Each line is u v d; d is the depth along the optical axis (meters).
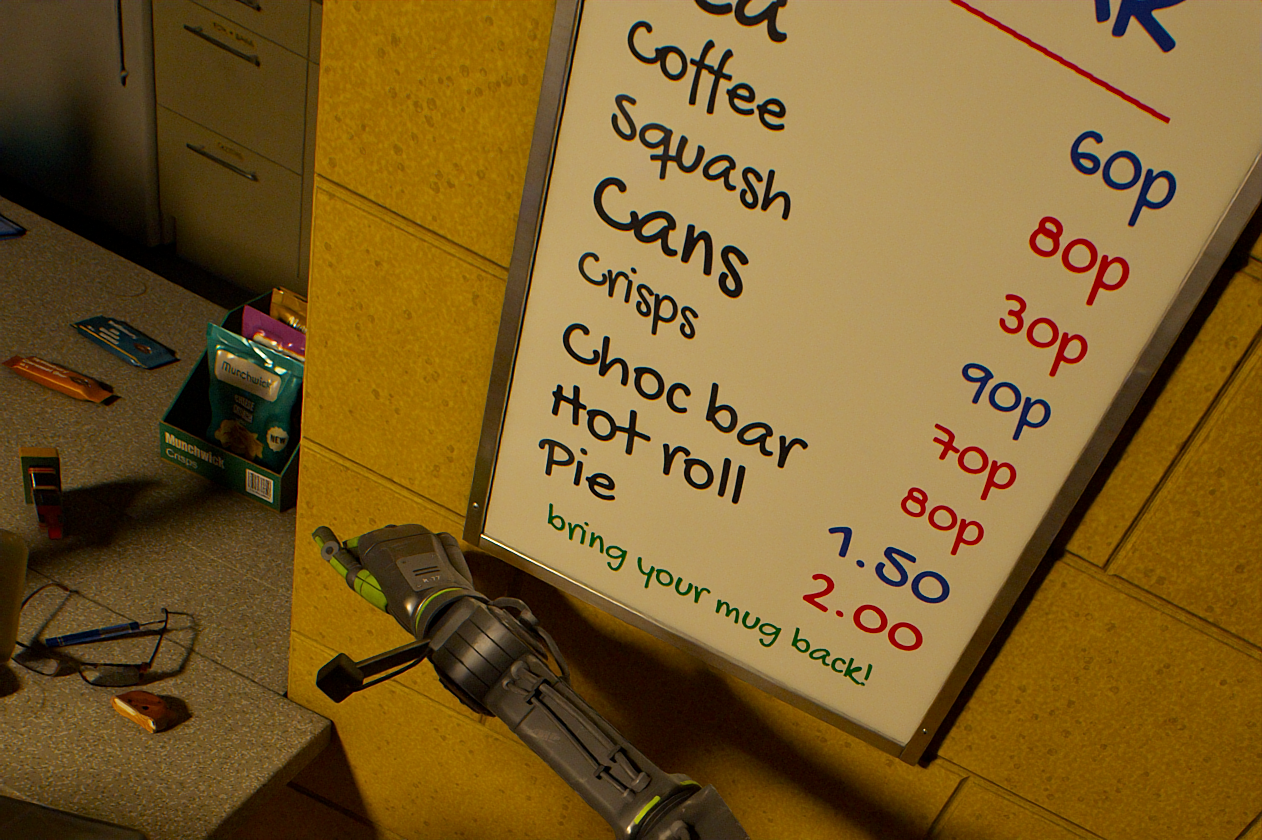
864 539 0.894
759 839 1.152
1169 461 0.799
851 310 0.789
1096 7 0.644
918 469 0.845
